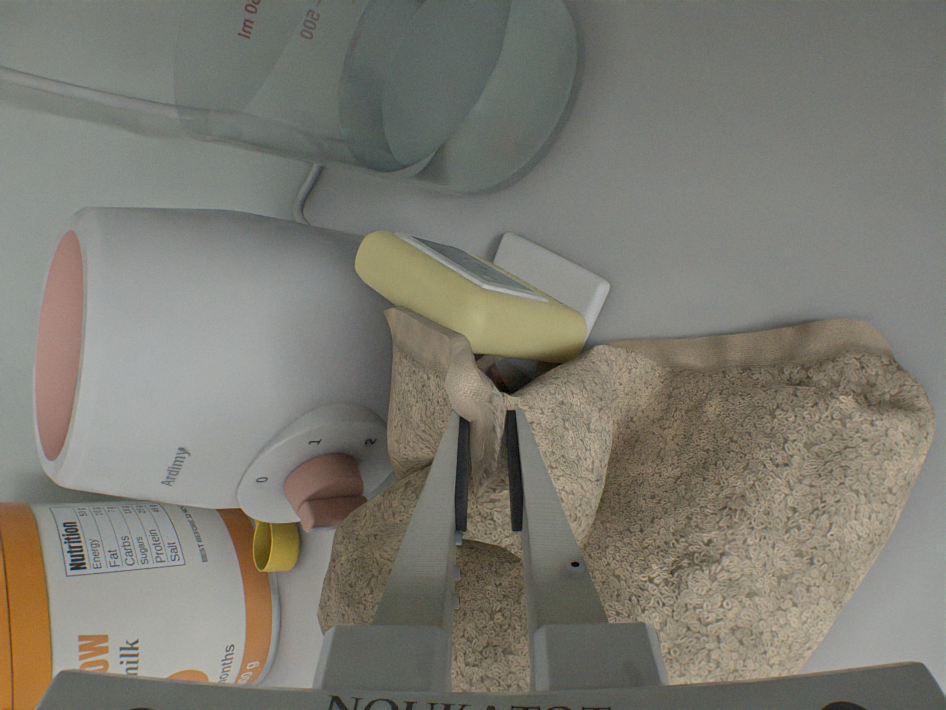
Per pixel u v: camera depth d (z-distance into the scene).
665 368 0.204
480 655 0.159
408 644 0.074
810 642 0.138
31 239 0.325
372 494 0.317
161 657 0.320
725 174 0.202
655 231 0.219
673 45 0.217
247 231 0.246
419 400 0.164
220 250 0.231
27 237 0.323
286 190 0.398
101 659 0.296
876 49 0.168
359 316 0.259
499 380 0.257
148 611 0.317
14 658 0.264
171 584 0.331
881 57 0.168
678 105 0.215
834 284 0.176
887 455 0.138
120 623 0.305
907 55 0.162
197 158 0.351
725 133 0.202
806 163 0.183
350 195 0.350
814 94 0.182
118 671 0.303
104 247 0.205
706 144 0.207
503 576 0.171
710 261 0.204
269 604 0.369
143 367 0.204
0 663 0.260
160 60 0.304
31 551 0.291
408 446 0.179
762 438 0.156
